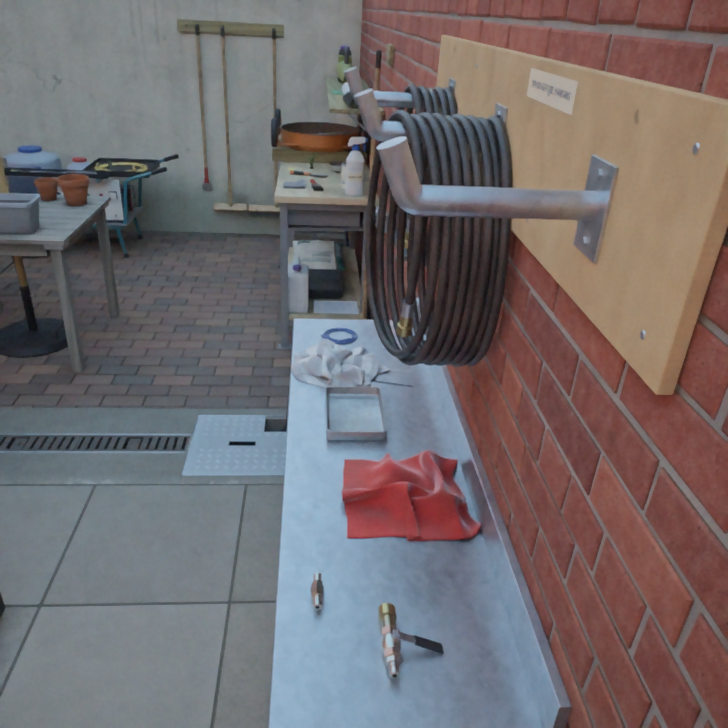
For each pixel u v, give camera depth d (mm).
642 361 647
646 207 644
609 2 774
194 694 1840
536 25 1039
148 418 3028
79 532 2370
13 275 4458
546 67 925
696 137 561
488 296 1135
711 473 567
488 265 1103
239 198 5357
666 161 608
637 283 659
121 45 4769
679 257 585
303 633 1025
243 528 2428
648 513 669
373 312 1415
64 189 3430
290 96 5008
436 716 915
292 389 1672
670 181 601
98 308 4060
